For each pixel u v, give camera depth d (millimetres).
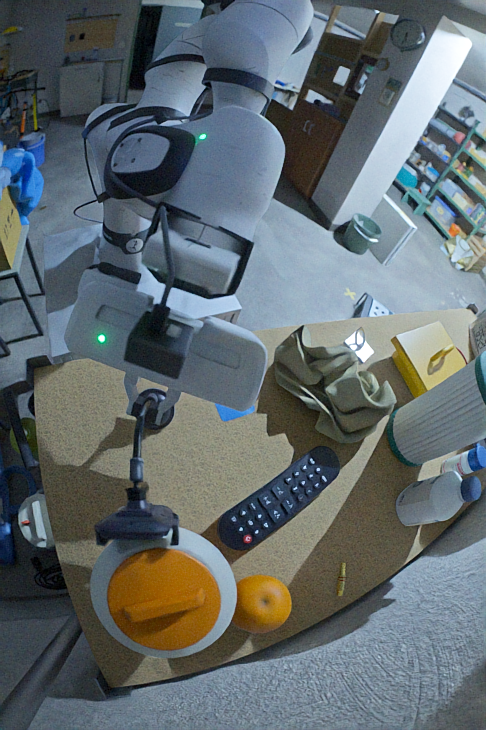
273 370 443
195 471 350
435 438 347
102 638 225
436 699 80
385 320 569
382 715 92
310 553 329
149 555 203
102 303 254
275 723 124
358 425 377
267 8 154
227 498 343
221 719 143
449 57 762
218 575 218
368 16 1414
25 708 88
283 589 256
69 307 595
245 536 305
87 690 193
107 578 194
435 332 523
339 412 393
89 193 1868
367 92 1362
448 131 2410
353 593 310
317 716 120
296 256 1982
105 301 253
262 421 401
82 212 1746
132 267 624
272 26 171
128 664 215
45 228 1608
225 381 284
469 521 376
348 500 374
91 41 1902
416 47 796
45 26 1331
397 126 1383
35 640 344
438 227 3399
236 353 280
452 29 522
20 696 100
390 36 866
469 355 614
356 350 499
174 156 209
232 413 396
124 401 369
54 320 571
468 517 395
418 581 292
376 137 1496
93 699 173
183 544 225
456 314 685
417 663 137
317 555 329
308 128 2033
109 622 176
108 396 366
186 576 201
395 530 365
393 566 337
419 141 2877
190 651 181
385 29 1113
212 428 380
